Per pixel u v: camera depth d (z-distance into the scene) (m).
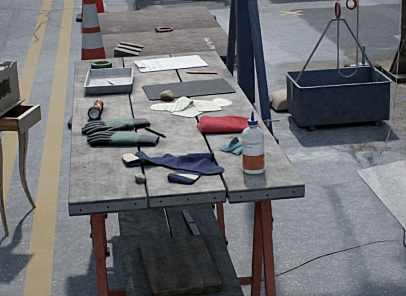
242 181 2.589
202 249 3.218
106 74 3.839
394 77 6.641
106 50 7.560
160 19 8.851
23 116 4.086
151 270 3.072
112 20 8.912
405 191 4.487
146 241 3.302
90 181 2.635
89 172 2.710
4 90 4.311
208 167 2.691
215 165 2.716
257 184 2.562
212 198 2.536
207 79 3.747
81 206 2.488
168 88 3.614
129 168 2.731
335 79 5.901
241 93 3.513
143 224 3.528
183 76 3.812
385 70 6.841
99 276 2.773
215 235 3.402
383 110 5.572
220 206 4.023
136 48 7.498
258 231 2.983
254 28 5.076
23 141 4.372
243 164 2.648
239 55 5.496
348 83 5.923
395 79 6.622
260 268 3.087
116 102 3.456
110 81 3.722
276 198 2.552
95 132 3.057
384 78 5.636
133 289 3.005
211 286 2.955
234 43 6.055
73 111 3.360
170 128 3.109
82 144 2.974
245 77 5.546
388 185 4.595
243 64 5.517
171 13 9.154
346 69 5.888
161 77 3.812
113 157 2.835
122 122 3.106
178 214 3.612
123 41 7.891
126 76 3.834
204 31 8.175
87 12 5.683
